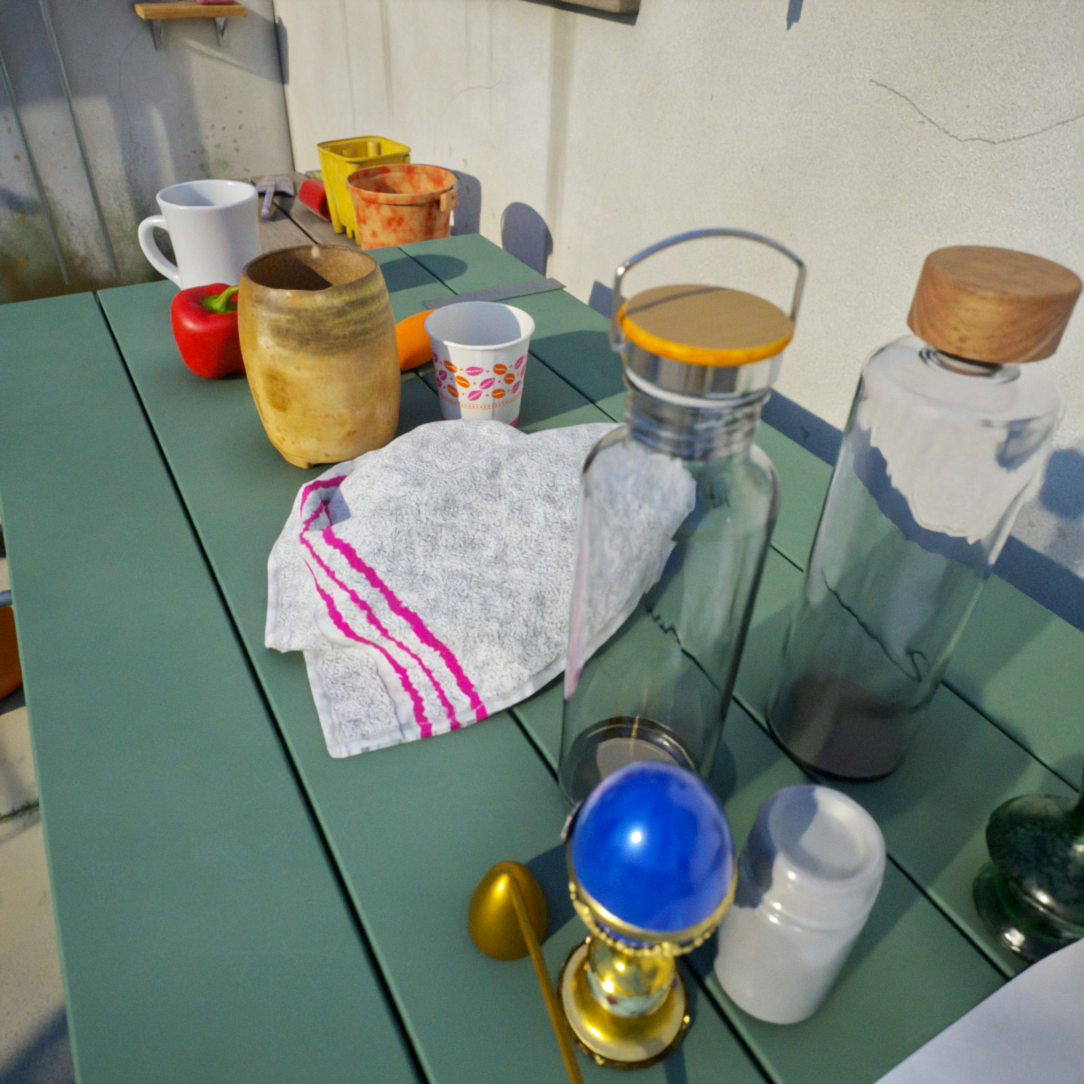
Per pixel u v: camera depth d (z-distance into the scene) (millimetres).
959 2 692
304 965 349
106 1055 321
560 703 465
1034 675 493
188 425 688
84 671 474
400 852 391
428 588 478
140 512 593
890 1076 322
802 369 954
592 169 1195
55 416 693
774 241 262
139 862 384
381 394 615
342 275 640
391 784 421
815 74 831
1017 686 485
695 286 292
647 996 310
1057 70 643
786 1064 325
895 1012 341
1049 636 519
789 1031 334
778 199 916
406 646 465
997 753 447
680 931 259
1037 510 755
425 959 353
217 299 725
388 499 555
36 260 2253
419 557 488
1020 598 547
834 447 944
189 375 756
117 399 718
